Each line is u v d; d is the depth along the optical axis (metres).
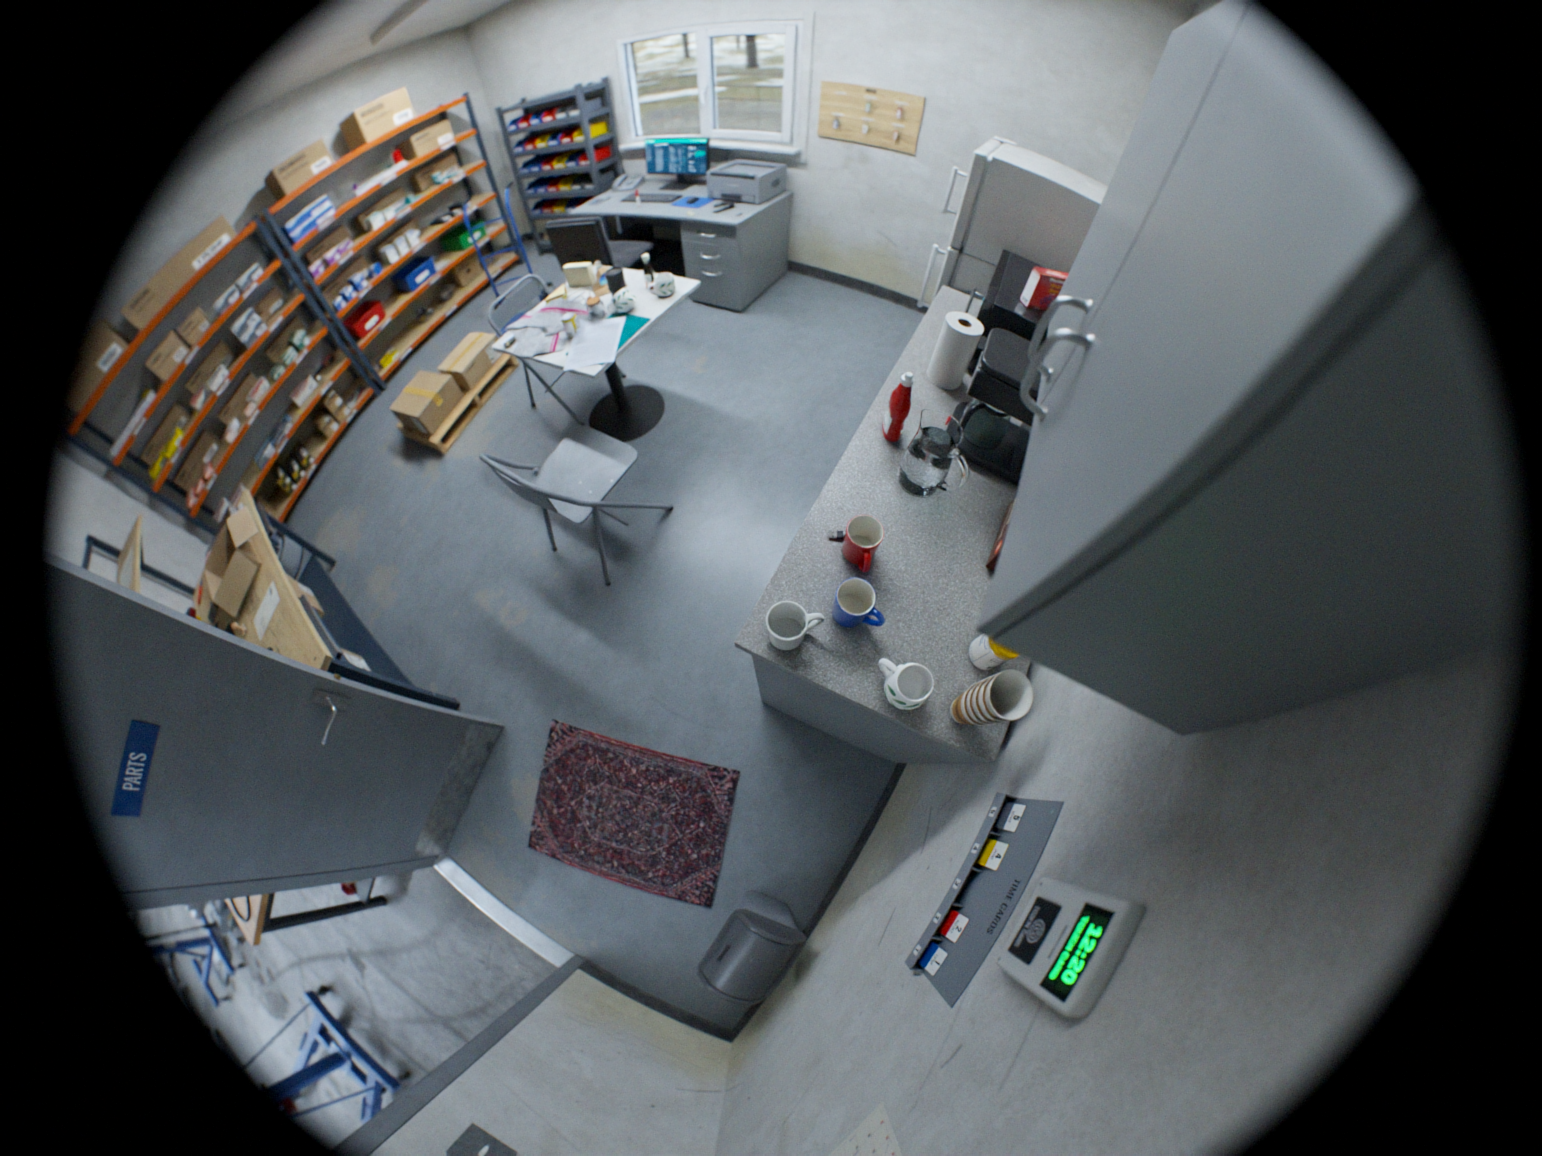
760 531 2.095
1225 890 0.202
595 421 2.319
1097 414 0.297
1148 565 0.225
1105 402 0.285
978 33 0.863
